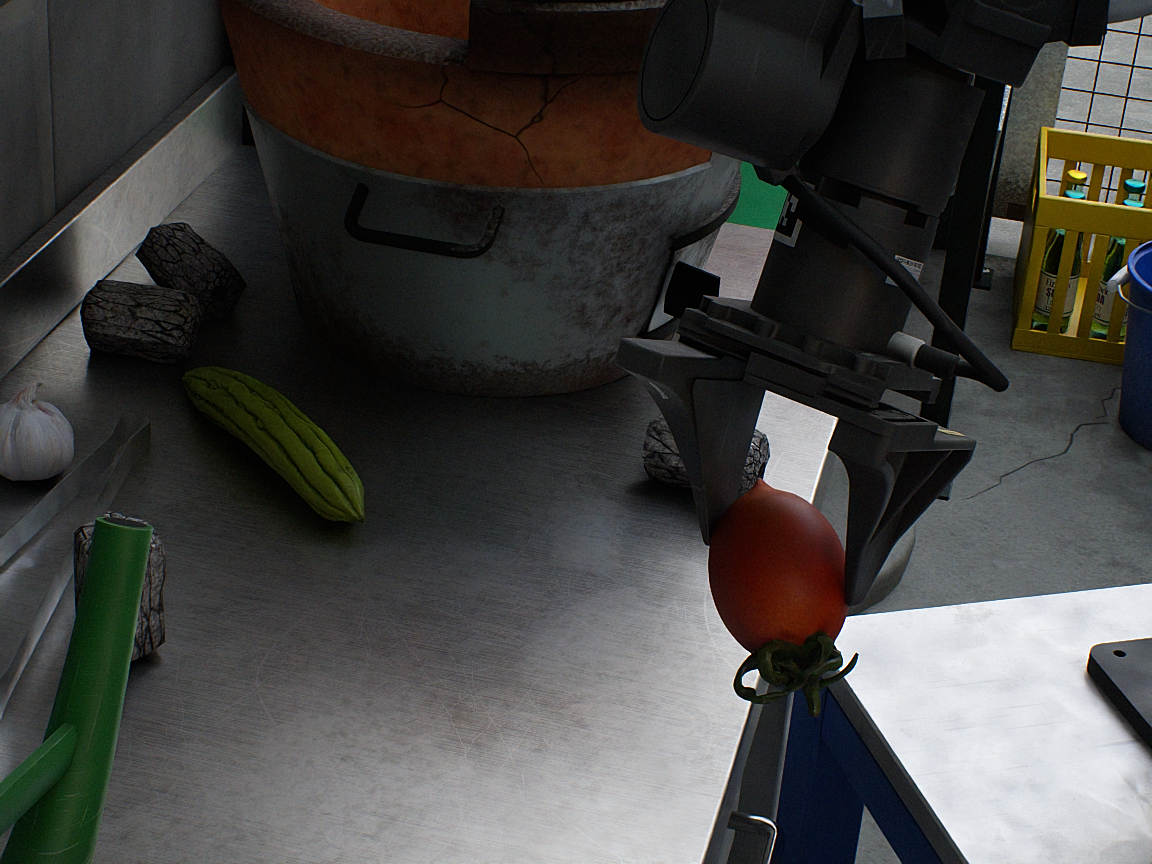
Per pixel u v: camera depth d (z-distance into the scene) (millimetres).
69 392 1376
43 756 783
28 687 1117
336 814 1049
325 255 1381
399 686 1139
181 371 1409
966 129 846
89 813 804
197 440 1337
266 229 1598
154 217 1580
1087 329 3300
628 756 1102
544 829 1050
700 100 803
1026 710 1112
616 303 1382
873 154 835
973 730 1095
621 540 1273
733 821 1198
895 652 1148
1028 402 3198
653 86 834
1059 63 3494
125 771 1065
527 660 1166
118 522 809
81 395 1374
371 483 1308
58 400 1367
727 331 837
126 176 1518
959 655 1149
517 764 1091
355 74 1269
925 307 827
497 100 1257
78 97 1480
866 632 1162
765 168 842
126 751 1078
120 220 1521
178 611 1182
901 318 858
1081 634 1174
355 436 1354
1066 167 3480
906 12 829
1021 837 1026
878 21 804
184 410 1367
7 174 1397
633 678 1159
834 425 1408
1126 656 1141
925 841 1051
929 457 880
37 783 778
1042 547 2860
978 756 1077
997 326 3403
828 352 835
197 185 1650
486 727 1114
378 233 1295
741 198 2233
